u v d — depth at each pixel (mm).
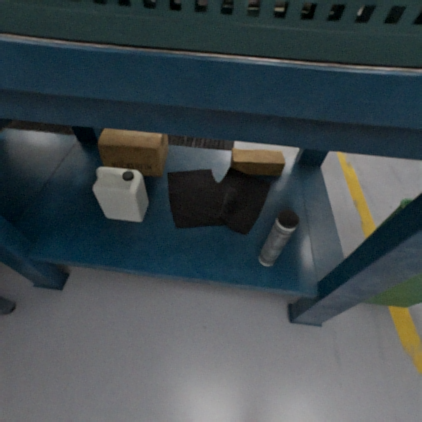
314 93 218
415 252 452
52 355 832
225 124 293
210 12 186
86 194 938
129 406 755
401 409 778
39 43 214
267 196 962
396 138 280
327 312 793
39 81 242
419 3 170
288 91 220
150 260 777
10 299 942
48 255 774
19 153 1072
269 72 209
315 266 783
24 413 740
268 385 800
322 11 178
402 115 225
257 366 832
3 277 994
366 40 189
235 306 955
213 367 826
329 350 870
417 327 929
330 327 918
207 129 302
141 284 997
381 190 1375
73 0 209
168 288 991
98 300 951
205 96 233
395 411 774
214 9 184
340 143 294
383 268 515
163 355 843
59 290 966
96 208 897
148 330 891
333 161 1518
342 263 620
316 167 1079
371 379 822
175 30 198
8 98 301
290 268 775
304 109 231
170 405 760
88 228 843
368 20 181
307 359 850
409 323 936
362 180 1421
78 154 1081
